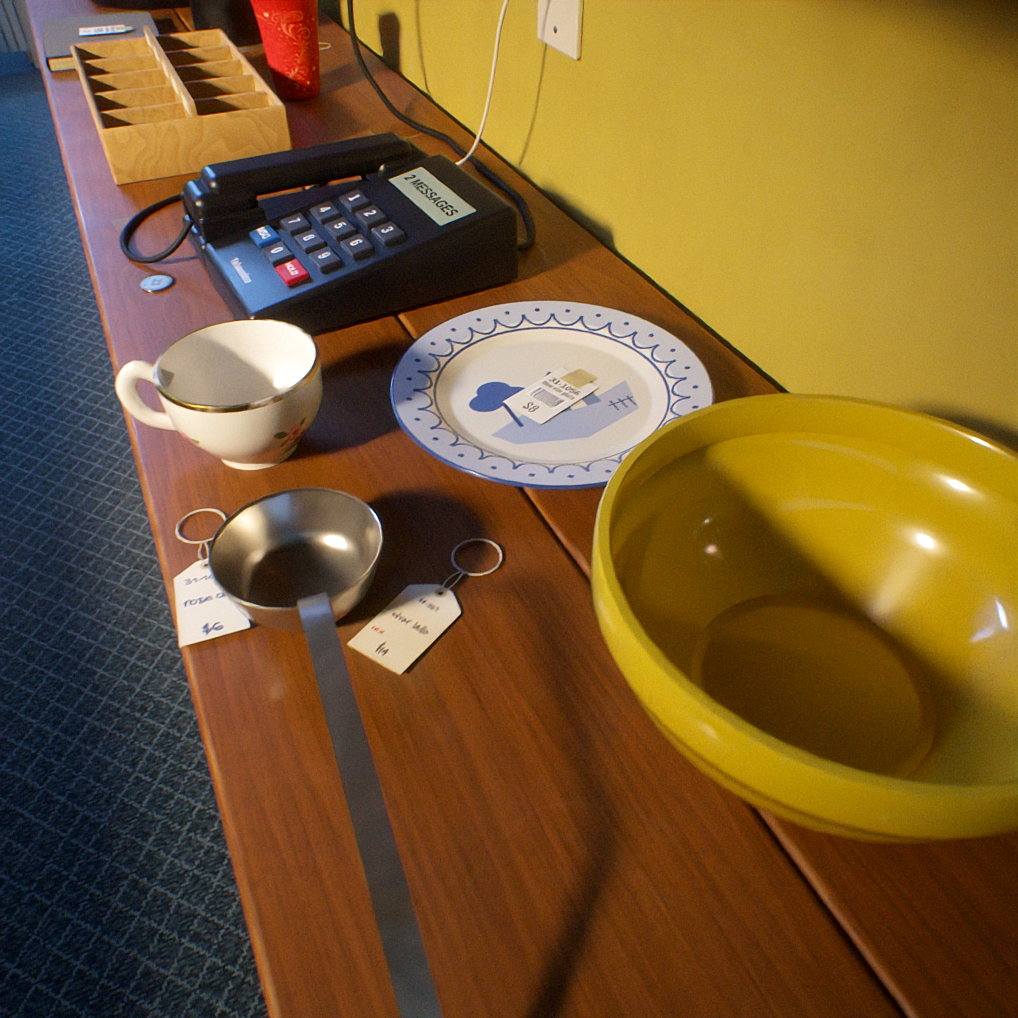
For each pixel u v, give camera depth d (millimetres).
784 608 416
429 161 694
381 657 402
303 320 595
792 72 497
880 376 504
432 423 512
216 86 893
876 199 469
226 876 1222
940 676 378
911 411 386
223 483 495
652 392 551
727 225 591
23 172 3064
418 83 1043
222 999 1106
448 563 450
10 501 1795
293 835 340
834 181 492
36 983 1117
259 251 632
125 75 902
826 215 505
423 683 394
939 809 250
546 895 324
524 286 669
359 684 394
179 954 1145
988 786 251
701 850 338
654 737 375
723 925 317
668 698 281
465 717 381
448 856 335
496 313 603
